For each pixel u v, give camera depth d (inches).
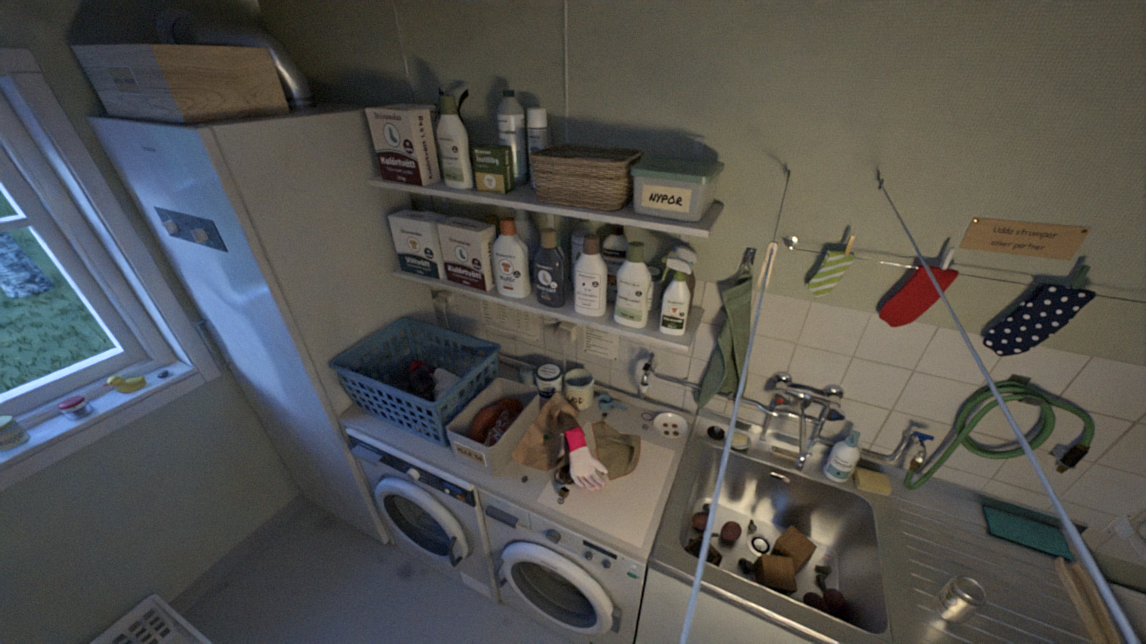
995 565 44.04
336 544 81.40
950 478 50.67
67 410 53.49
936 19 32.85
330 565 78.01
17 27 43.19
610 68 44.77
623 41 42.99
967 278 40.19
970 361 43.53
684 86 42.60
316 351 56.36
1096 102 31.40
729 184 45.28
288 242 49.72
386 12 52.82
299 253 51.20
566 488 49.94
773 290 48.84
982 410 42.74
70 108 47.57
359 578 76.07
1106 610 40.29
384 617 70.76
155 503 64.02
